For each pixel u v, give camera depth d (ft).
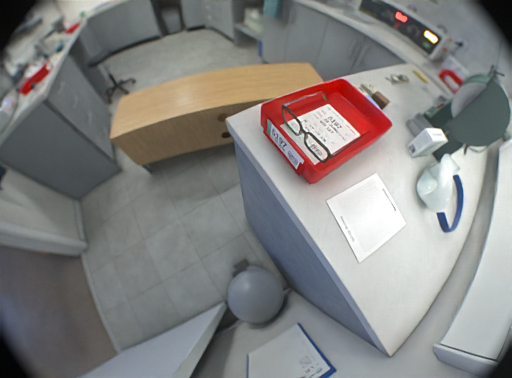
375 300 0.751
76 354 2.281
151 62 6.252
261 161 1.015
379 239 0.865
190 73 5.767
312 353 1.096
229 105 2.899
